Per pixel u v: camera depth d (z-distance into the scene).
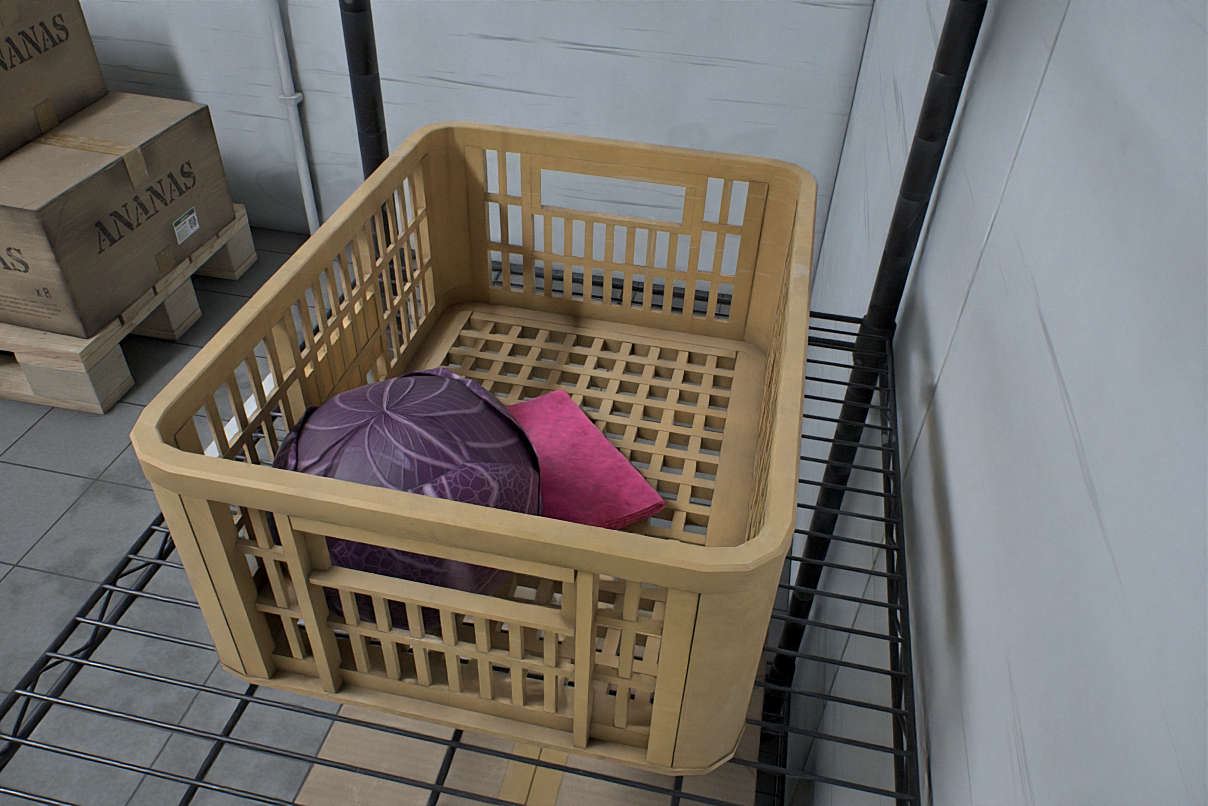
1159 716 0.262
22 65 1.621
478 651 0.435
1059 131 0.445
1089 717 0.307
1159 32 0.343
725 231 0.685
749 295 0.715
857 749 0.689
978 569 0.459
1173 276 0.299
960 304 0.593
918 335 0.718
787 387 0.442
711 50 1.768
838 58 1.728
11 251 1.539
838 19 1.685
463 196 0.714
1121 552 0.304
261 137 2.105
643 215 2.022
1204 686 0.242
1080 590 0.331
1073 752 0.315
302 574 0.414
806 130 1.827
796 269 0.531
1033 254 0.454
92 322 1.638
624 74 1.834
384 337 0.649
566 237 0.718
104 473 1.576
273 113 2.059
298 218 2.227
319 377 0.560
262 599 0.451
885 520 0.612
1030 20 0.534
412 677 0.487
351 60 0.740
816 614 1.056
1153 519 0.285
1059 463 0.373
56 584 1.387
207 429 1.675
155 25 1.985
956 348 0.584
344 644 0.503
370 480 0.442
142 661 1.287
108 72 2.083
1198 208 0.289
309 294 2.041
